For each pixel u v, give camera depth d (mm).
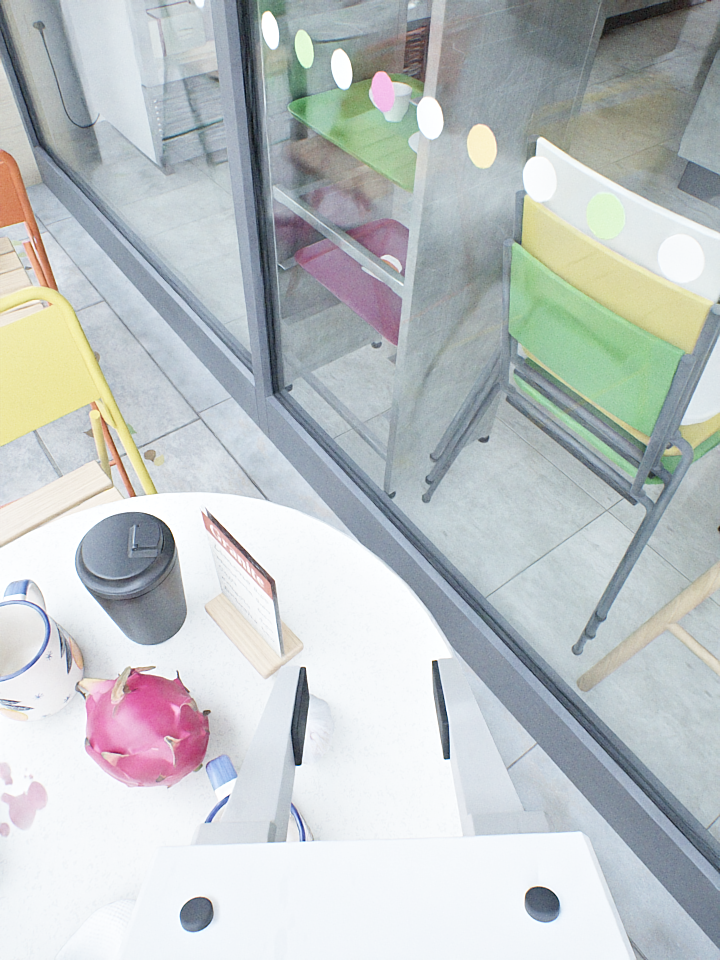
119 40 2361
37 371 922
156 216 2513
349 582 705
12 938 506
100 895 525
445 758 191
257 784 168
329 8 1235
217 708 620
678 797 1262
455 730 182
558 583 1550
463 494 1708
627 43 3710
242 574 573
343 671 644
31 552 722
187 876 127
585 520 1662
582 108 3164
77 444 1799
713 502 1702
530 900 115
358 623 676
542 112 1095
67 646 594
